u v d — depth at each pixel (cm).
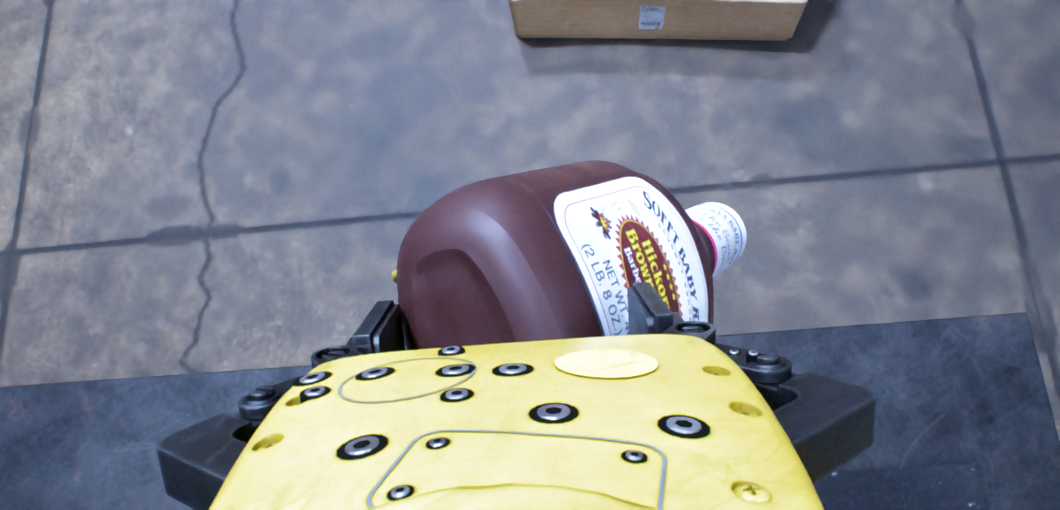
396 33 163.6
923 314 134.3
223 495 10.6
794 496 9.4
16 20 177.3
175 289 152.6
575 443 10.5
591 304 21.8
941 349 51.6
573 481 9.4
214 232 155.1
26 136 167.5
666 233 28.7
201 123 162.9
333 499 9.6
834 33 151.7
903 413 50.7
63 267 157.0
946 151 142.2
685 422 11.1
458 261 21.5
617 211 26.0
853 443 15.2
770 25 147.2
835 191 142.5
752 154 146.5
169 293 152.5
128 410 57.1
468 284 21.6
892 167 142.6
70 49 172.9
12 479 56.6
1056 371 129.1
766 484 9.6
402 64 161.2
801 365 52.3
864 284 137.0
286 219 154.0
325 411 12.8
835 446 14.8
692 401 12.1
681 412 11.6
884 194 141.3
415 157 154.6
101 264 156.1
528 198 22.1
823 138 145.7
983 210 138.3
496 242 20.8
